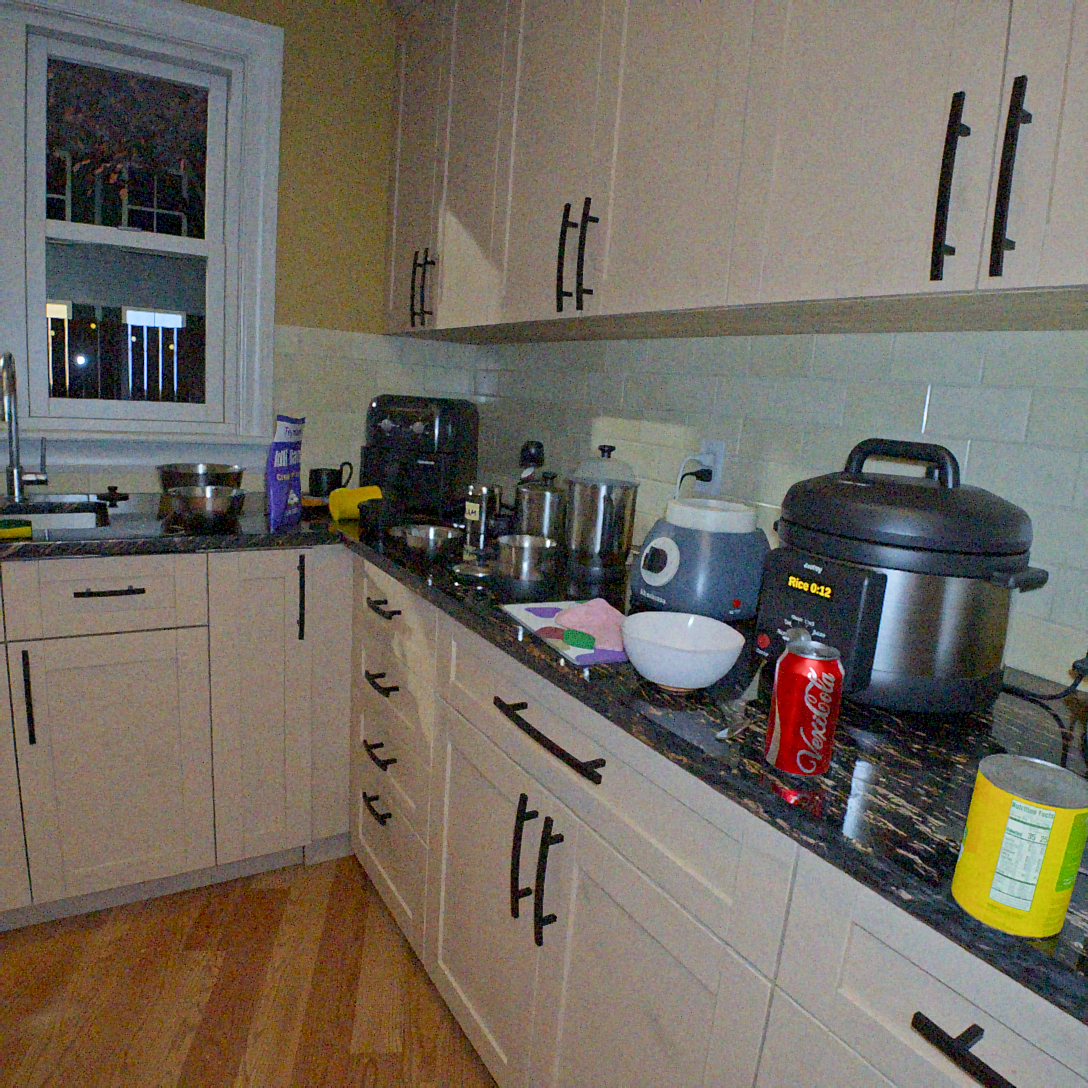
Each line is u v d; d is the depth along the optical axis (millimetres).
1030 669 1059
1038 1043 498
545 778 1049
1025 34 725
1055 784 501
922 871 564
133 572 1515
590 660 976
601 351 1898
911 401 1201
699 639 972
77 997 1440
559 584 1379
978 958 536
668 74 1190
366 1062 1370
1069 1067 480
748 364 1493
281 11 1962
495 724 1169
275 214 2049
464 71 1792
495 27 1640
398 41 2118
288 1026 1434
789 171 1000
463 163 1812
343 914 1774
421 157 2023
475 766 1235
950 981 555
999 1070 529
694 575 1168
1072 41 695
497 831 1196
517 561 1259
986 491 886
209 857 1719
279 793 1790
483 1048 1262
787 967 692
